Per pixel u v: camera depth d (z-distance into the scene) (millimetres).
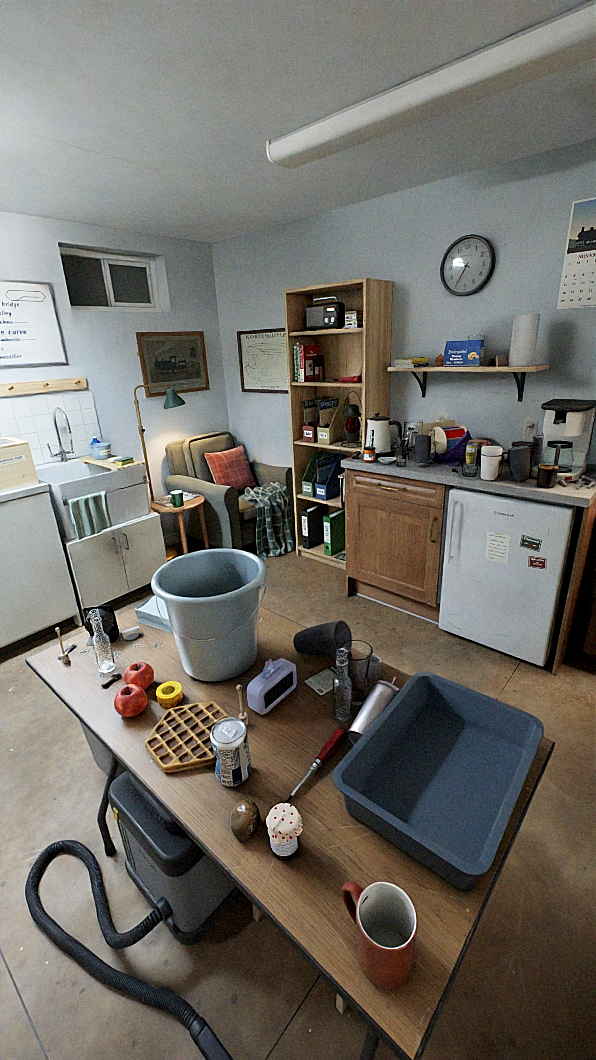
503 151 2052
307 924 678
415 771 904
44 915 1329
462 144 1957
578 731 1894
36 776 1805
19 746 1947
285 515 3588
